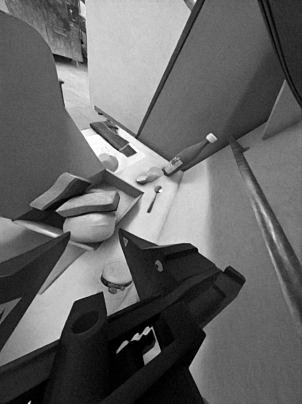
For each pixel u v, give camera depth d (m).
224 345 0.116
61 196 0.168
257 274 0.133
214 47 0.264
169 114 0.422
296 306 0.065
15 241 0.197
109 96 1.603
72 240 0.180
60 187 0.165
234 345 0.111
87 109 1.764
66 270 0.214
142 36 1.046
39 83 0.123
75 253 0.231
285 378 0.084
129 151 0.480
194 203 0.349
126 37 1.082
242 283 0.055
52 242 0.067
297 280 0.071
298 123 0.249
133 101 1.561
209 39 0.257
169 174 0.523
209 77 0.308
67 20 1.610
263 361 0.094
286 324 0.098
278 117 0.251
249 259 0.149
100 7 0.980
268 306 0.111
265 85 0.290
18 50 0.096
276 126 0.266
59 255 0.074
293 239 0.130
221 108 0.358
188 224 0.299
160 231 0.372
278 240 0.091
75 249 0.234
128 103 1.605
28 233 0.210
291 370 0.084
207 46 0.266
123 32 1.061
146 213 0.377
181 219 0.342
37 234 0.215
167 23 0.946
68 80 1.861
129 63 1.235
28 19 1.358
